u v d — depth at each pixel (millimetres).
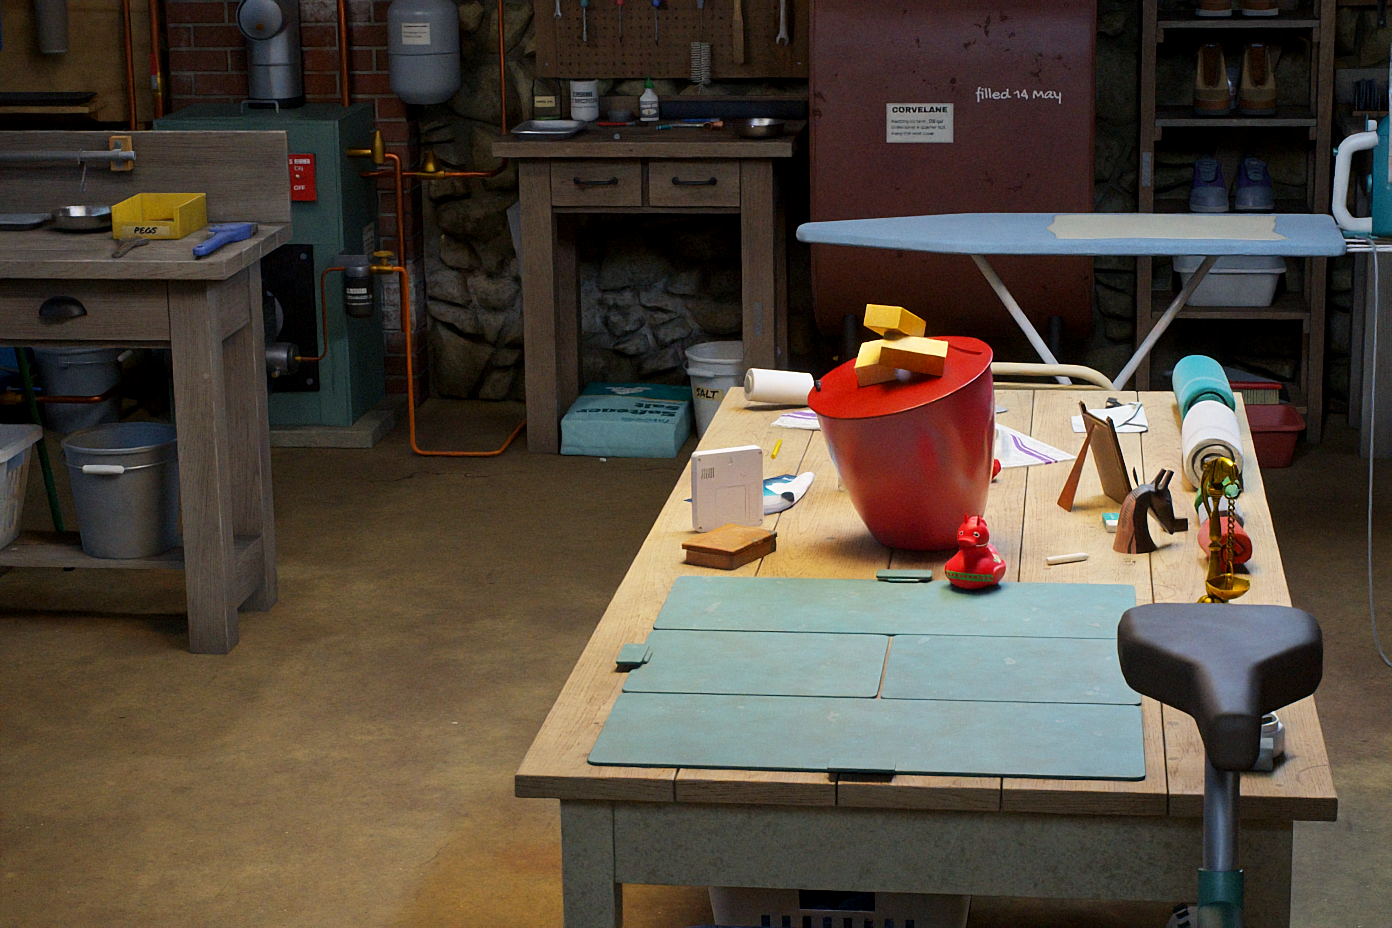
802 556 3813
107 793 5360
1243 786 2944
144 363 8471
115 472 6168
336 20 8237
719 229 8315
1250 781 2957
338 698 5879
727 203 7676
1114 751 3041
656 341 8431
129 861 5026
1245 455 4312
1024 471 4240
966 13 7363
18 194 6460
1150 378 8214
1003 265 7494
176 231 6181
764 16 8110
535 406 7876
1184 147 8105
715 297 8420
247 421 6382
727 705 3210
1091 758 3021
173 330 6023
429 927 4719
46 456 6778
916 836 3022
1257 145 8096
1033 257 7472
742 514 3953
